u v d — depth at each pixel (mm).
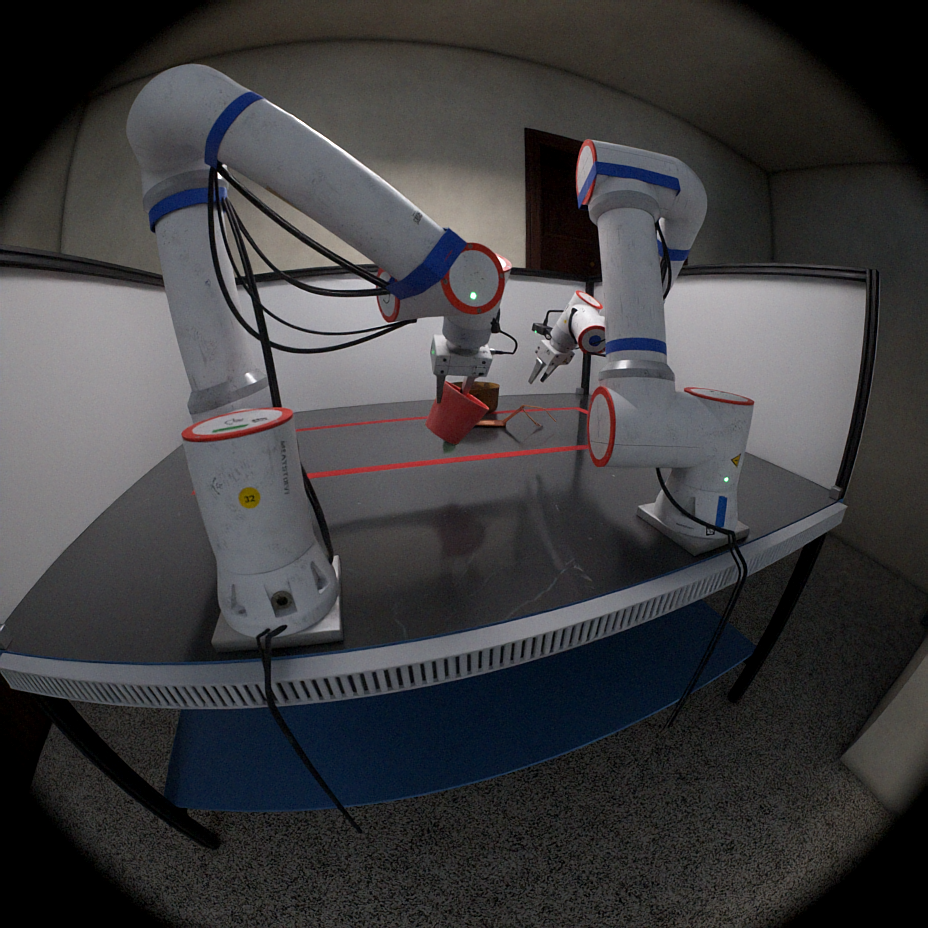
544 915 463
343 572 487
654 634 1066
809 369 735
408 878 561
